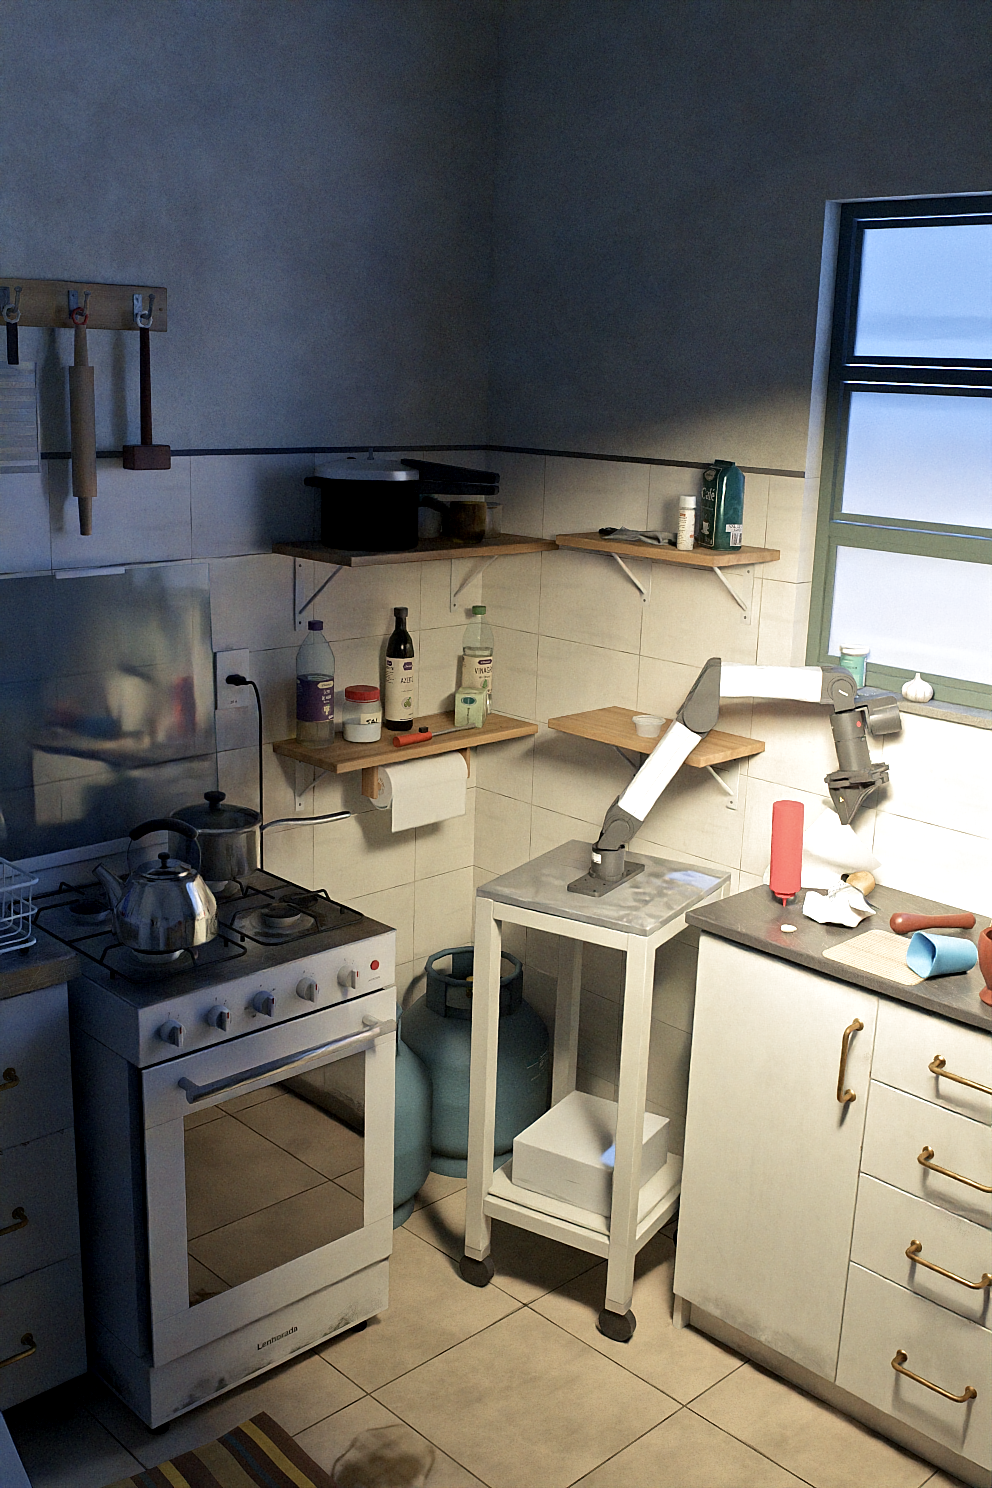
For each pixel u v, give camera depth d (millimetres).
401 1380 2669
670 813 3153
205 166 2748
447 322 3234
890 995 2339
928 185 2516
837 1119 2467
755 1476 2454
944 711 2633
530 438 3283
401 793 3172
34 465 2592
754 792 2984
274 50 2798
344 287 3025
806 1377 2664
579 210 3082
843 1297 2513
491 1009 2801
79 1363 2476
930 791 2694
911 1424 2447
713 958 2611
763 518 2869
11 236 2519
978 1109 2270
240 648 3027
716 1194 2689
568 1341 2795
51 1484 2380
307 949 2502
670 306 2951
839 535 2809
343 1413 2577
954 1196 2323
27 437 2615
